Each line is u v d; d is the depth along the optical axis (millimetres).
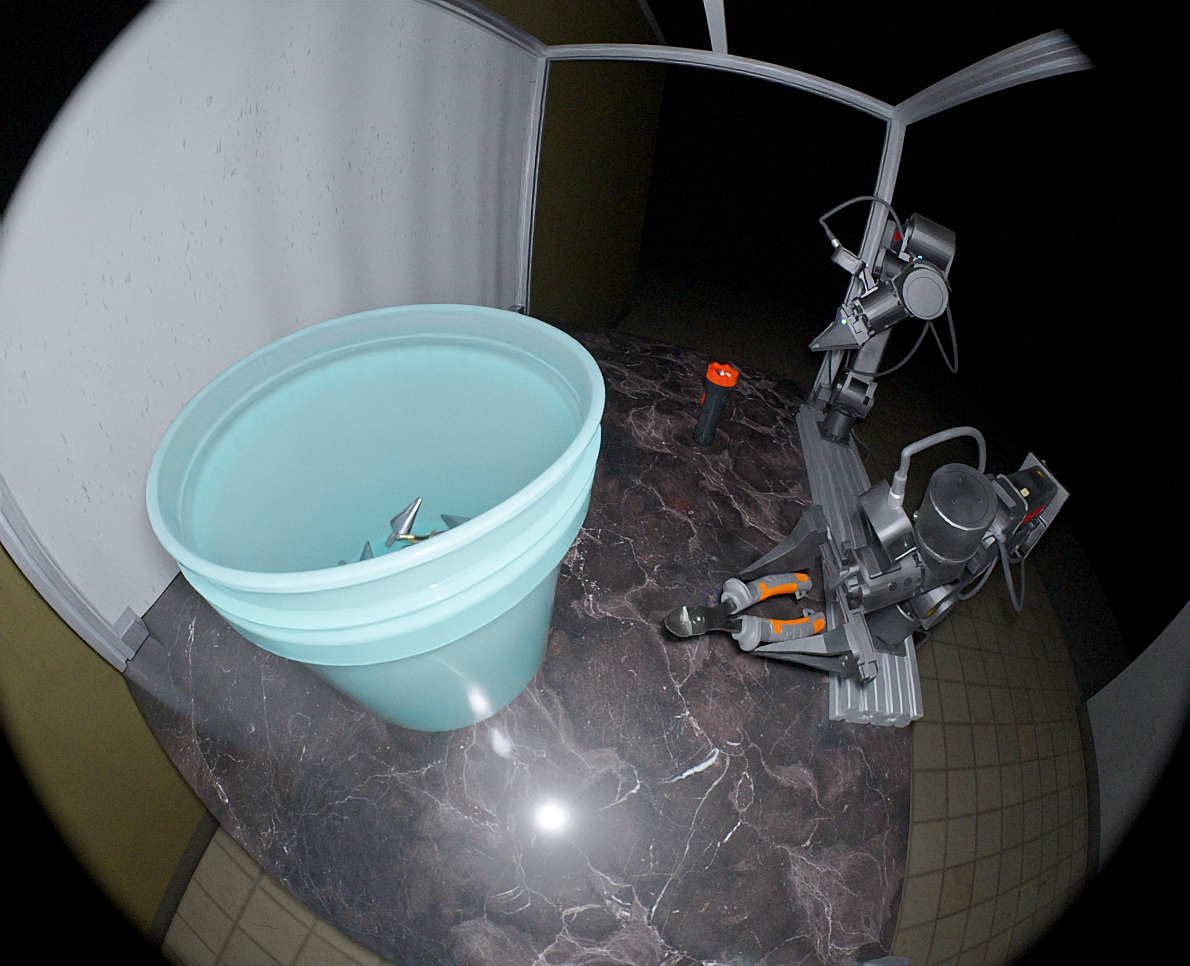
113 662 183
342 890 152
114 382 204
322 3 168
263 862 139
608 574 467
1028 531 295
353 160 427
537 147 829
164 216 191
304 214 396
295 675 300
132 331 212
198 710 223
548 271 1773
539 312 1841
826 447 686
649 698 351
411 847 206
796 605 450
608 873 214
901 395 3440
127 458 241
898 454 2376
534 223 991
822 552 312
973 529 183
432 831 223
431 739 290
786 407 884
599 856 226
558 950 151
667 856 227
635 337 1104
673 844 236
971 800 607
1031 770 576
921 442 181
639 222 3123
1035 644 1079
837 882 182
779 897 183
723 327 3941
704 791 276
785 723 329
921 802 675
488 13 402
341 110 344
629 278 3415
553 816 252
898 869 172
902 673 327
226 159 229
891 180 585
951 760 763
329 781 230
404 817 226
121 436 228
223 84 149
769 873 205
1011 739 735
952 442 2787
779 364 3319
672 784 282
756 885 197
